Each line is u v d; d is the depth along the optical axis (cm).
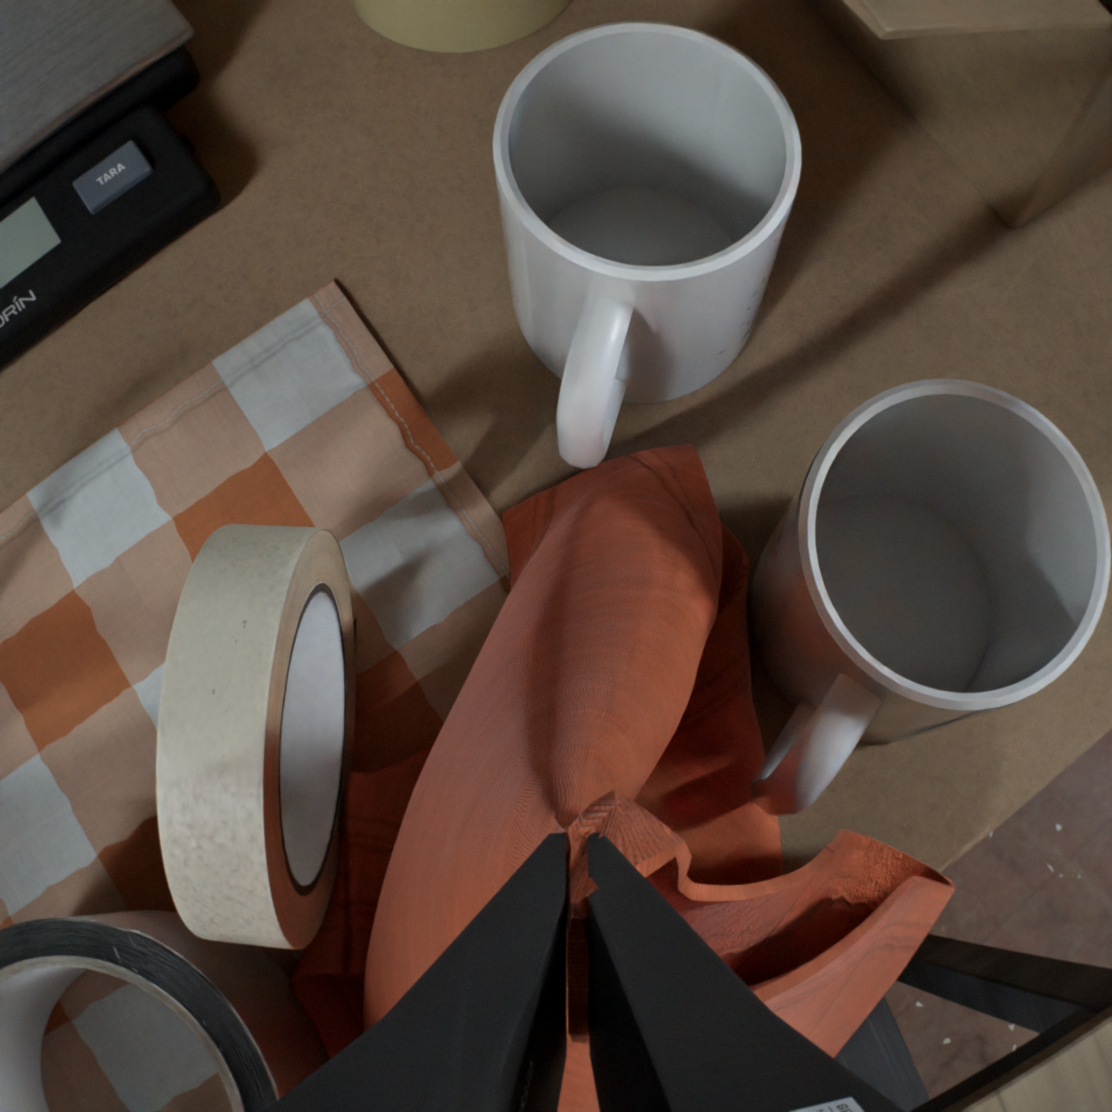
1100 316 40.7
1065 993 49.1
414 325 41.3
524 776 16.4
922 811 37.4
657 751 21.7
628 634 24.6
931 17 23.2
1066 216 41.6
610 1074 10.1
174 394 40.9
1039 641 32.0
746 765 35.9
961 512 37.4
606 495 35.0
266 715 27.5
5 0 41.6
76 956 30.2
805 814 37.5
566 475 40.1
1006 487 33.8
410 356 41.1
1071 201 41.7
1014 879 118.1
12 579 39.7
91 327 41.8
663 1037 8.4
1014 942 116.7
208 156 43.1
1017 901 117.6
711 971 9.3
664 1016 8.7
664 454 37.9
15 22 41.3
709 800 36.1
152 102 41.9
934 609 38.1
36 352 41.7
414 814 27.7
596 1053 10.8
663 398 39.8
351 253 42.0
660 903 10.5
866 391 40.4
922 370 40.5
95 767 38.3
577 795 14.2
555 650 24.2
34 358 41.6
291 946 30.4
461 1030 8.5
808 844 37.3
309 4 44.5
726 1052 8.1
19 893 37.4
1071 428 39.9
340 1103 7.6
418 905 23.6
